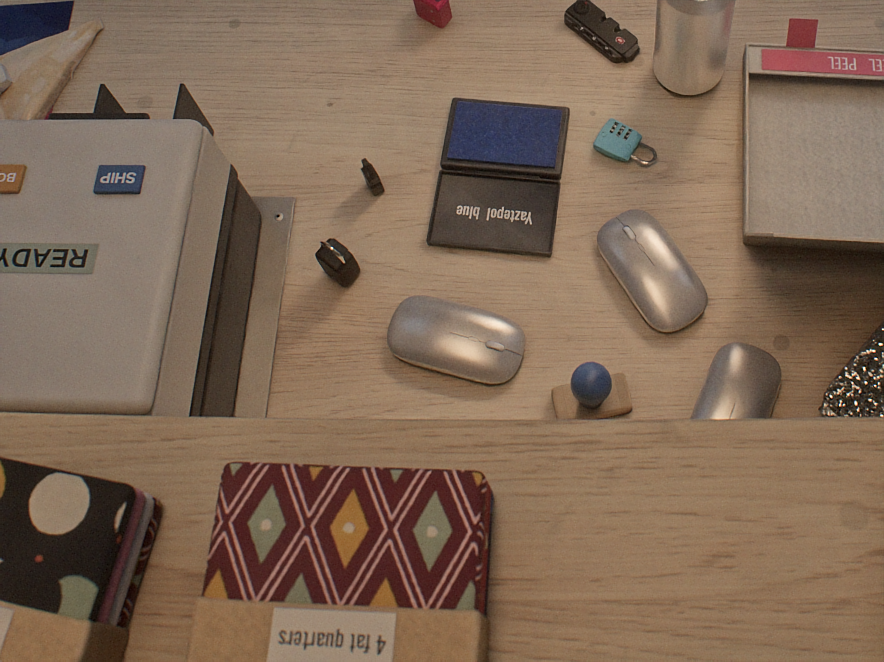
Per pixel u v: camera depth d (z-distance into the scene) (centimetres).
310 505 47.5
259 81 107.2
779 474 52.1
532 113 103.3
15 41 109.9
